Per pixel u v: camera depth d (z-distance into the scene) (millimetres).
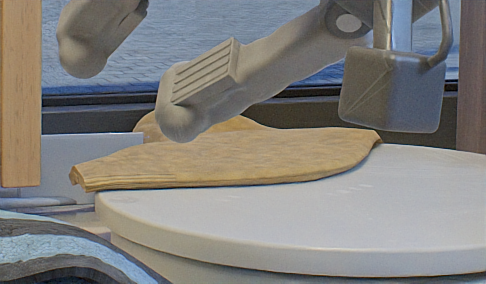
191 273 635
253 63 545
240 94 553
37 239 534
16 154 775
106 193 695
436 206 680
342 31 522
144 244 644
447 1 442
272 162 742
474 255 609
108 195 691
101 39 536
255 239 611
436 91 442
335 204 681
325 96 1031
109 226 672
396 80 432
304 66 539
